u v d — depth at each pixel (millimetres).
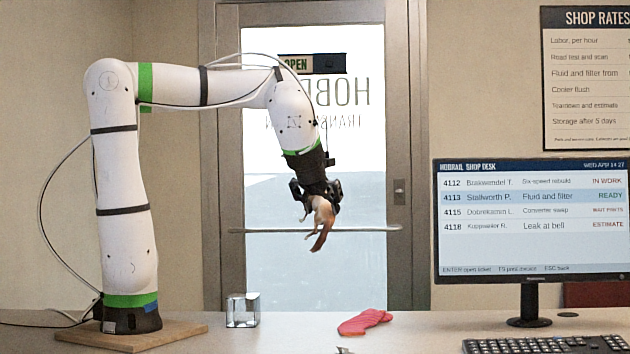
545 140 3785
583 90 3764
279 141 2105
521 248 2098
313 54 3863
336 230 3814
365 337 2085
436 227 2122
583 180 2102
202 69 2127
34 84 2785
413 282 3848
